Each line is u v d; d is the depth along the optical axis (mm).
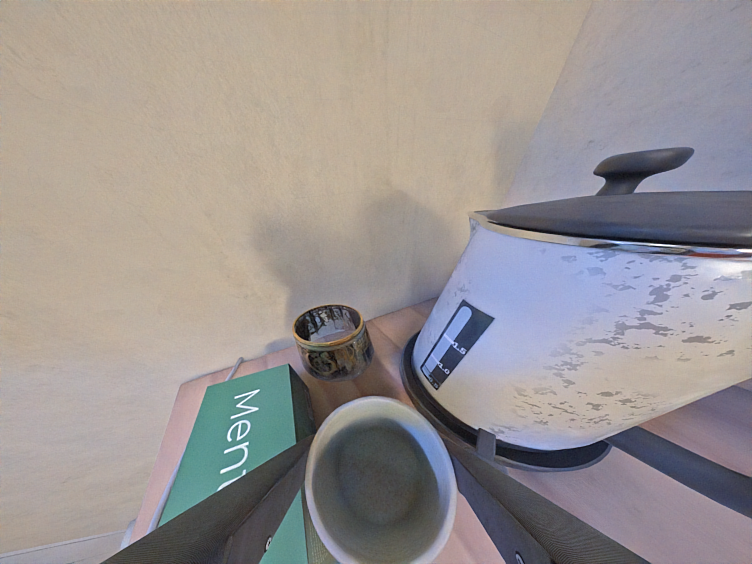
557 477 135
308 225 185
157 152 116
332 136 149
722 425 157
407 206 221
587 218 60
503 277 85
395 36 130
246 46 106
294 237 186
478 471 71
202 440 115
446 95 167
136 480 330
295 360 246
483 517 62
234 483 62
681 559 104
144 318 172
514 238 79
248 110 122
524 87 194
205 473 101
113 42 90
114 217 125
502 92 187
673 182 175
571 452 136
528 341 85
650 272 54
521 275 78
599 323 66
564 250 65
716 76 143
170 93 105
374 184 188
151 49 95
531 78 191
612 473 136
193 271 165
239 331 228
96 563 489
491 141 217
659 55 157
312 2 107
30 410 178
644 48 161
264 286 205
